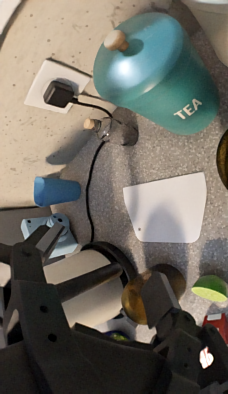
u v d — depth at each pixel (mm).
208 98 165
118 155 333
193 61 118
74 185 403
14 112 255
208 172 220
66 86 232
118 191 337
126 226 326
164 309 85
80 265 289
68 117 319
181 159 247
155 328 83
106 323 382
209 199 221
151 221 286
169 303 84
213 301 212
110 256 328
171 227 261
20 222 558
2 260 58
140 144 296
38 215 617
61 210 491
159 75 114
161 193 271
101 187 370
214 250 216
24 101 237
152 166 282
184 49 101
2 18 99
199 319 224
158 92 128
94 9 143
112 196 348
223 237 207
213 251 217
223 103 194
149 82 120
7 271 59
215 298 193
